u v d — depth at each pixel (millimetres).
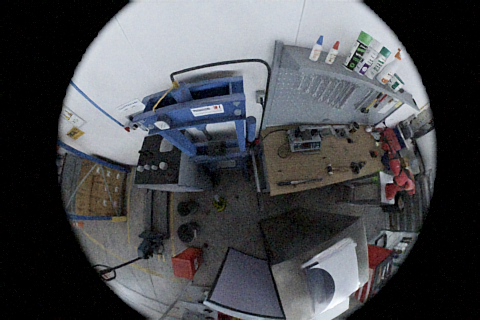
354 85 593
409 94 450
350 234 512
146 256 986
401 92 372
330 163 984
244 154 993
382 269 397
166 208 1545
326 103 810
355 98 719
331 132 1119
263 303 502
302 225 922
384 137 715
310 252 501
